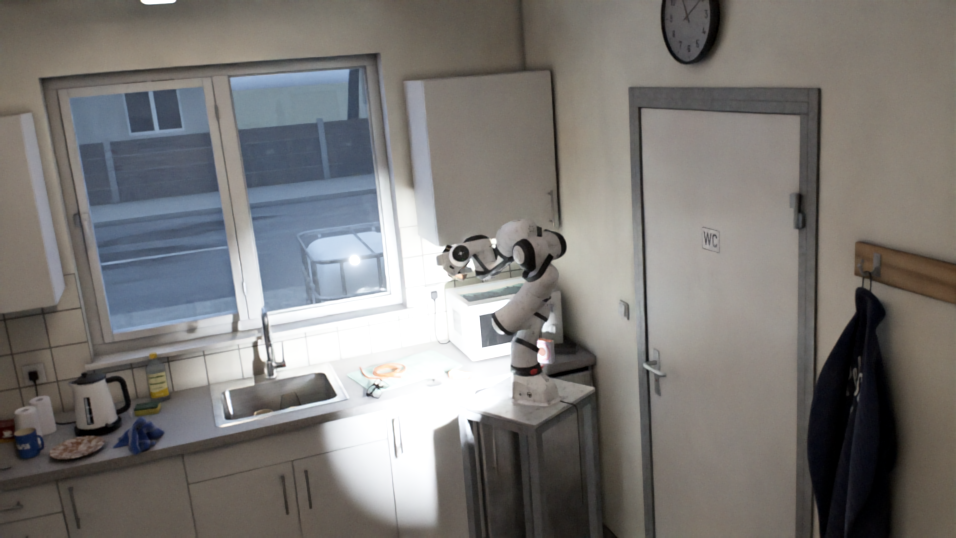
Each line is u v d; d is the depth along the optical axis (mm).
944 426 2042
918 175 2008
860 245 2194
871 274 2146
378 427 3581
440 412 3668
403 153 3981
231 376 3909
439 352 4048
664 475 3407
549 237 3112
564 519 3951
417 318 4167
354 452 3566
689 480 3228
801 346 2487
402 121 3950
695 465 3169
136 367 3759
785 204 2471
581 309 3907
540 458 3179
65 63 3432
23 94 3401
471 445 3411
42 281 3257
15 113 3404
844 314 2313
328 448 3522
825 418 2248
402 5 3849
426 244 4107
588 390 3409
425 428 3658
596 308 3756
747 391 2787
